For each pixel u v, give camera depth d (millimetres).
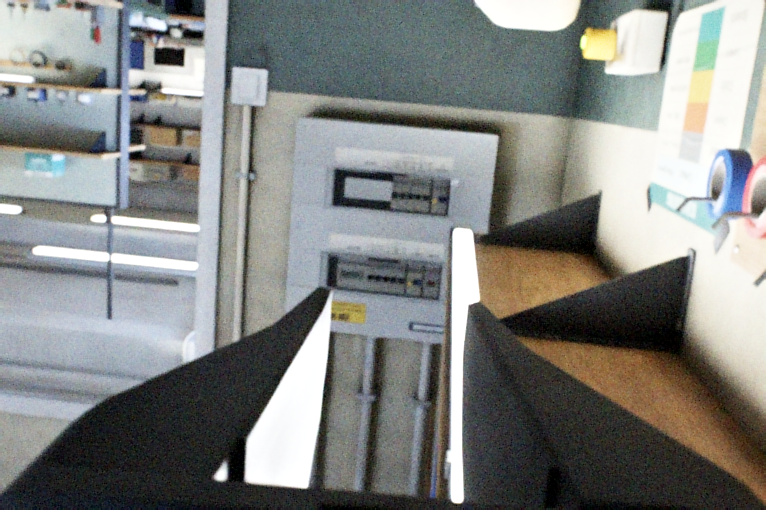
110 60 4476
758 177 555
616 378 761
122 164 4615
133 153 9090
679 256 848
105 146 4577
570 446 90
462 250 1207
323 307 140
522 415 100
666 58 1040
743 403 674
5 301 5338
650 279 856
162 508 72
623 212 1198
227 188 1935
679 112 949
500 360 120
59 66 4493
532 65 1810
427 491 1219
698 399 724
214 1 1831
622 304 865
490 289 1075
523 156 1854
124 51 4484
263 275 1973
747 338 679
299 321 129
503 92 1828
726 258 748
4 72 4546
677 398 722
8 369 4176
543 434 94
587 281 1178
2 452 2145
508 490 104
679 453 91
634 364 808
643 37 1044
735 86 767
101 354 4194
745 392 672
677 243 908
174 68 8997
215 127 1892
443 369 746
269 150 1906
